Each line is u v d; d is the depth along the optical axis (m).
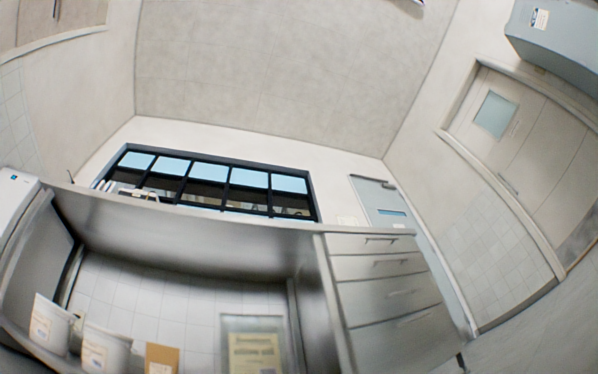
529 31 0.612
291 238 0.879
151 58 1.652
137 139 1.709
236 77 2.043
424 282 0.793
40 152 0.613
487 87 1.504
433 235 1.979
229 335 0.554
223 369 0.453
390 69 2.186
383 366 0.467
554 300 0.430
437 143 2.090
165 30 1.500
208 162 1.931
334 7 1.664
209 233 0.789
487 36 1.277
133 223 0.695
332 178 2.254
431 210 2.072
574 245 0.569
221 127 2.381
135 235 0.746
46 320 0.204
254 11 1.600
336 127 2.645
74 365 0.187
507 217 1.191
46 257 0.427
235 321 0.603
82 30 0.638
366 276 0.750
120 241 0.763
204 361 0.678
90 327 0.330
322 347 0.675
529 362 0.189
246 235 0.826
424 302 0.705
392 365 0.472
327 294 0.670
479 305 1.219
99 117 1.299
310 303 0.868
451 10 1.618
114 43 1.121
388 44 1.974
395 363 0.478
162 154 1.781
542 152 0.961
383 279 0.758
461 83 1.722
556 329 0.205
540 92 0.905
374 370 0.454
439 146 2.059
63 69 0.634
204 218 0.728
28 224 0.309
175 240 0.796
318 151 2.642
